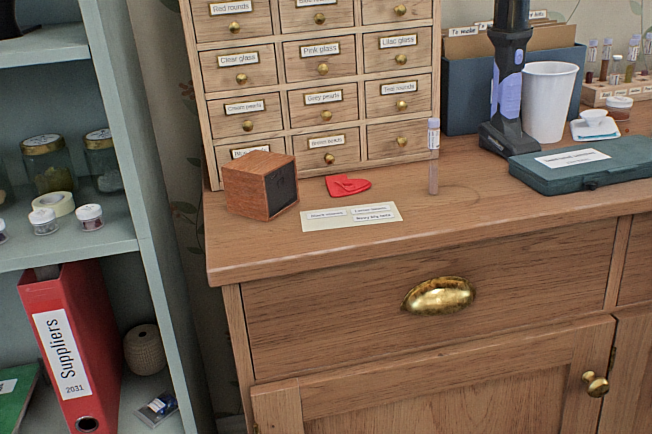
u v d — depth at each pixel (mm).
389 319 740
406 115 828
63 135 933
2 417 928
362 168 848
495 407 834
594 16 1069
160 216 870
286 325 710
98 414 858
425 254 709
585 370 831
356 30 762
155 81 952
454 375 780
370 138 831
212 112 767
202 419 1003
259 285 677
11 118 906
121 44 751
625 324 808
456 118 939
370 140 833
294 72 768
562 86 844
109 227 781
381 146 840
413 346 768
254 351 716
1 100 892
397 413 797
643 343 833
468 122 946
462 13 1013
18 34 740
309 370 748
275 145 805
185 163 1022
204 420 1033
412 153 856
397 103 804
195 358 1049
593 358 824
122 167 699
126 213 818
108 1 700
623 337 819
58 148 855
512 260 742
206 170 893
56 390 825
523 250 739
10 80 882
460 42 918
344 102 800
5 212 852
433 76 811
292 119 795
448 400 807
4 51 638
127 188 711
